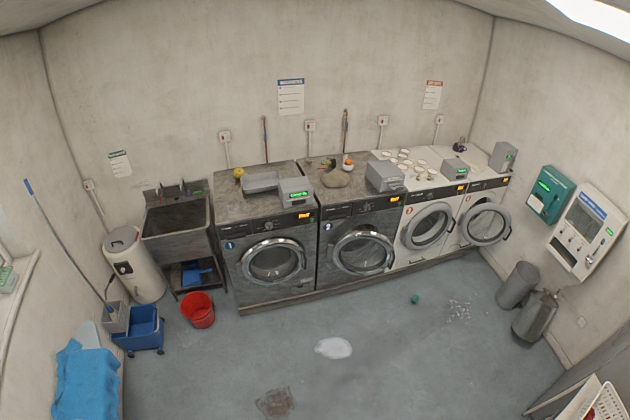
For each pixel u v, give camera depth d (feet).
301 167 7.304
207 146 6.946
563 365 5.675
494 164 7.551
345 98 7.170
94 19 3.911
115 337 6.139
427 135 8.733
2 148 2.907
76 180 5.851
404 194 6.613
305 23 5.586
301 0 5.180
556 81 5.058
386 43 6.359
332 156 7.801
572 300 5.650
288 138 7.503
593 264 4.455
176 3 4.441
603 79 3.560
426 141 8.888
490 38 6.731
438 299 8.265
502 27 6.109
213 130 6.720
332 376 6.521
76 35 3.941
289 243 6.356
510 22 5.727
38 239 3.978
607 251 4.273
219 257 8.894
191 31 4.985
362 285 8.622
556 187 5.627
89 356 3.814
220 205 6.050
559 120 5.390
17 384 2.266
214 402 5.844
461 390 5.890
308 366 6.744
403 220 7.260
